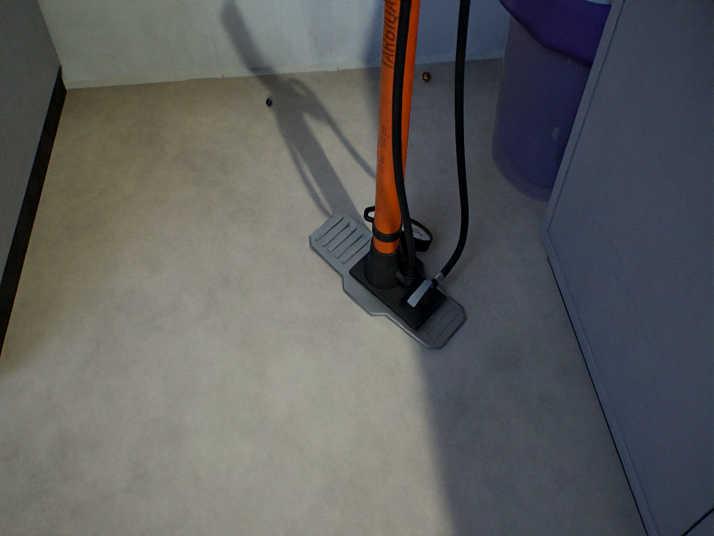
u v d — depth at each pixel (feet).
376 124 3.756
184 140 3.657
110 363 2.808
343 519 2.427
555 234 2.871
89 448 2.580
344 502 2.464
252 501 2.463
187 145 3.633
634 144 2.146
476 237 3.255
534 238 3.255
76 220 3.293
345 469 2.540
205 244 3.209
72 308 2.975
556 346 2.883
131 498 2.464
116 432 2.621
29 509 2.436
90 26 3.726
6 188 2.970
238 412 2.678
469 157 3.600
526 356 2.851
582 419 2.677
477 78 4.023
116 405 2.691
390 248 2.839
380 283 2.966
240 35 3.886
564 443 2.614
